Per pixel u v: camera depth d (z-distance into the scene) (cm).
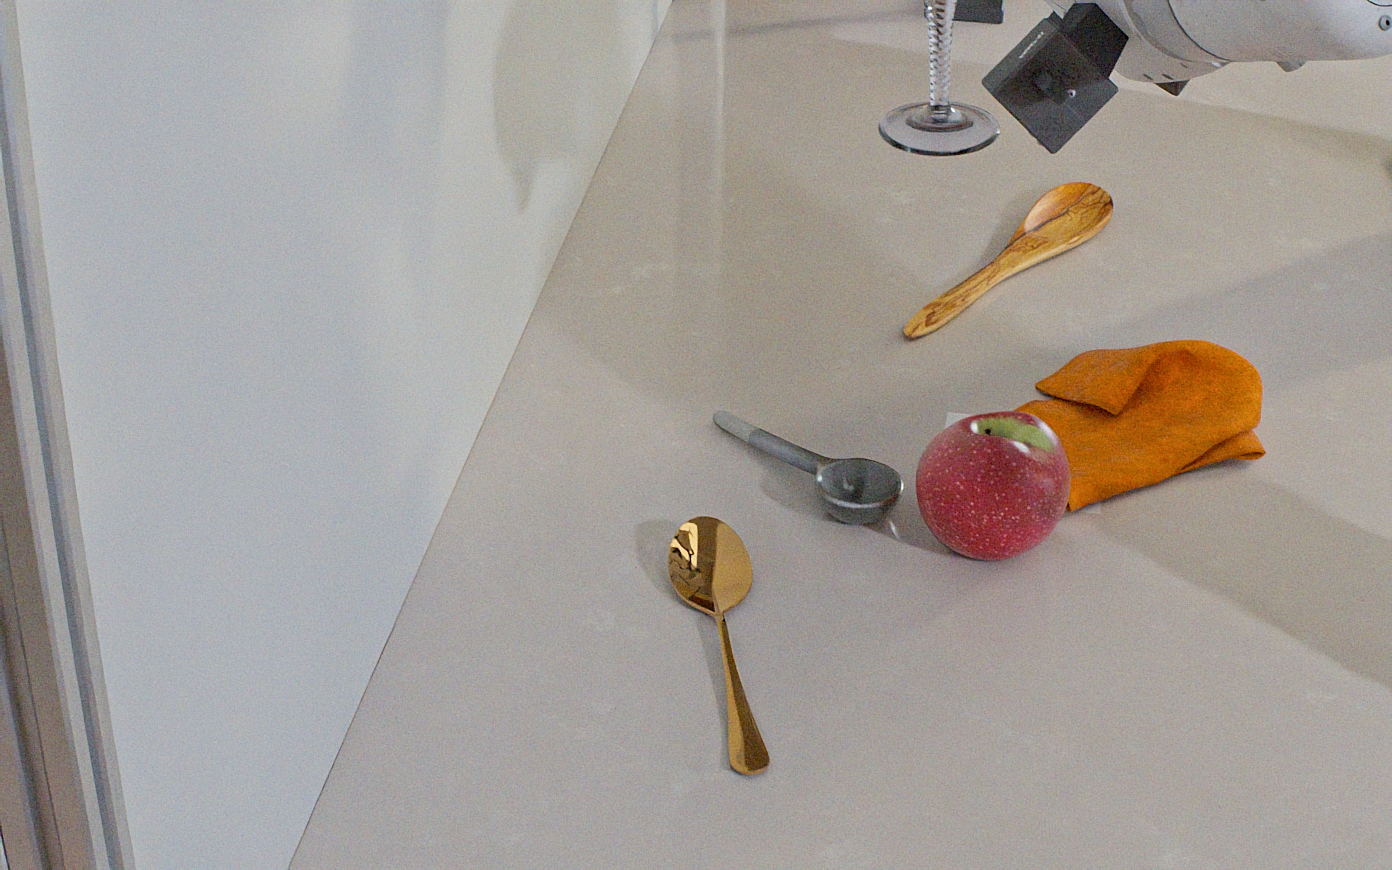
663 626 118.4
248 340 91.8
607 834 105.4
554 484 129.2
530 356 140.7
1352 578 121.9
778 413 135.4
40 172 70.3
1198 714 112.5
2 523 65.1
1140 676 115.0
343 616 108.9
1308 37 91.5
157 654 84.5
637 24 172.6
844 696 113.8
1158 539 124.9
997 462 119.3
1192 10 97.6
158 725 85.2
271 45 90.9
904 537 125.1
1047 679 114.9
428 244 118.3
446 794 107.6
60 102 71.2
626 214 156.2
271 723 99.1
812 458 128.1
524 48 135.8
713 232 154.1
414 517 120.6
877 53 179.2
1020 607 119.9
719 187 159.6
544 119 143.3
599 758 109.8
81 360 75.1
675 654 116.5
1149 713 112.6
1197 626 118.5
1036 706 113.1
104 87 74.6
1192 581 121.7
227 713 93.1
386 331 112.0
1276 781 108.3
